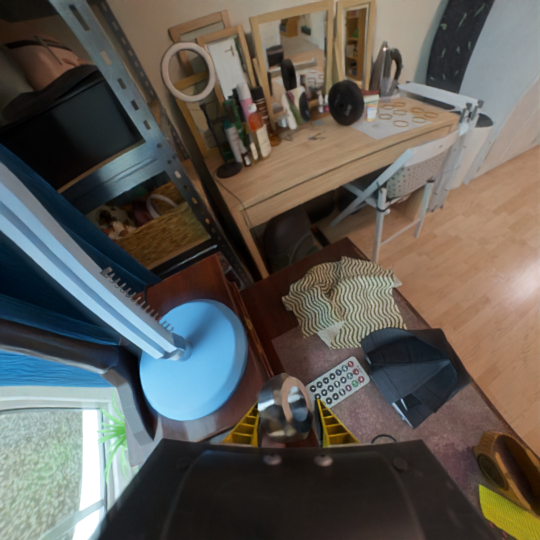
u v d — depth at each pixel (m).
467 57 0.983
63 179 0.346
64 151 0.311
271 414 0.134
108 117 0.310
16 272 0.218
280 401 0.135
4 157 0.224
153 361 0.227
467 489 0.209
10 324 0.122
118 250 0.426
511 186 1.398
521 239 1.137
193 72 0.709
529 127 1.204
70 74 0.254
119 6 0.500
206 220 0.585
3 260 0.199
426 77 1.019
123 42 0.557
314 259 0.471
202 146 0.907
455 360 0.287
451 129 0.828
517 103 0.937
